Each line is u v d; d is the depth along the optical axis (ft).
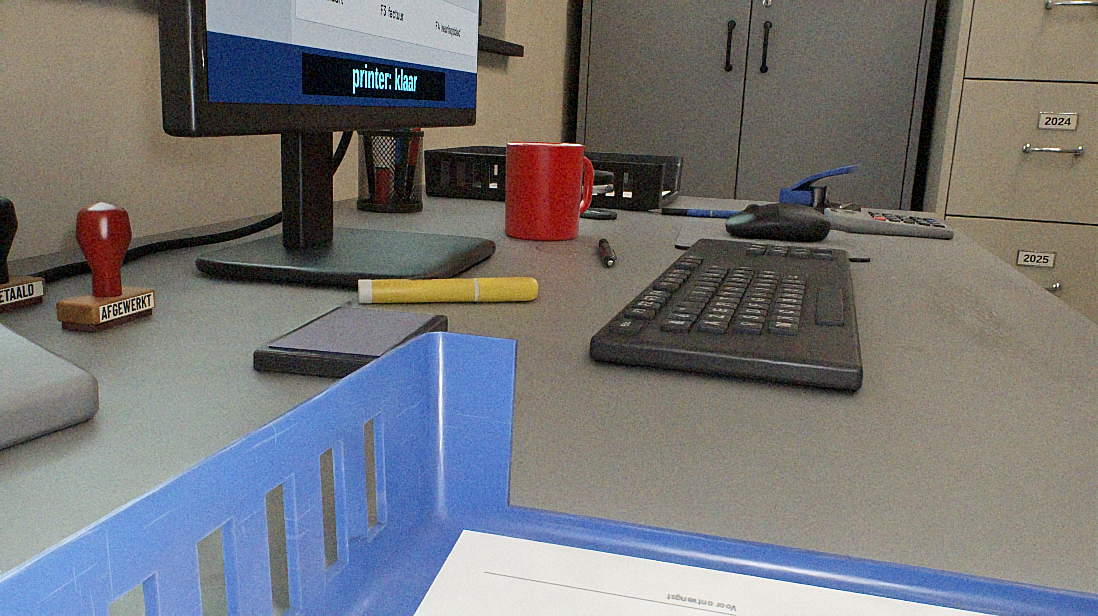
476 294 2.095
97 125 2.894
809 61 7.959
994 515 1.085
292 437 0.686
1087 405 1.534
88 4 2.809
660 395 1.486
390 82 2.449
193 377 1.472
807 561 0.883
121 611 0.806
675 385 1.544
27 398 1.164
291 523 0.700
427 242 2.673
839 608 0.796
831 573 0.878
